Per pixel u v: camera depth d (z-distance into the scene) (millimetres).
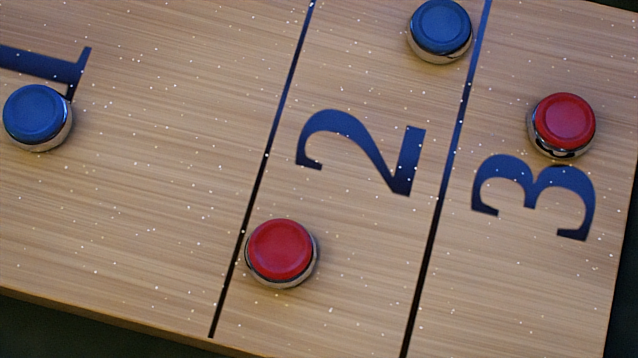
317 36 928
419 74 917
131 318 840
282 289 850
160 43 923
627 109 909
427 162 889
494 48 927
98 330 881
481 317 844
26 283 848
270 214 871
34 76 910
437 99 909
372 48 925
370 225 869
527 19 937
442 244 865
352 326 840
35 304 888
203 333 837
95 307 842
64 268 853
